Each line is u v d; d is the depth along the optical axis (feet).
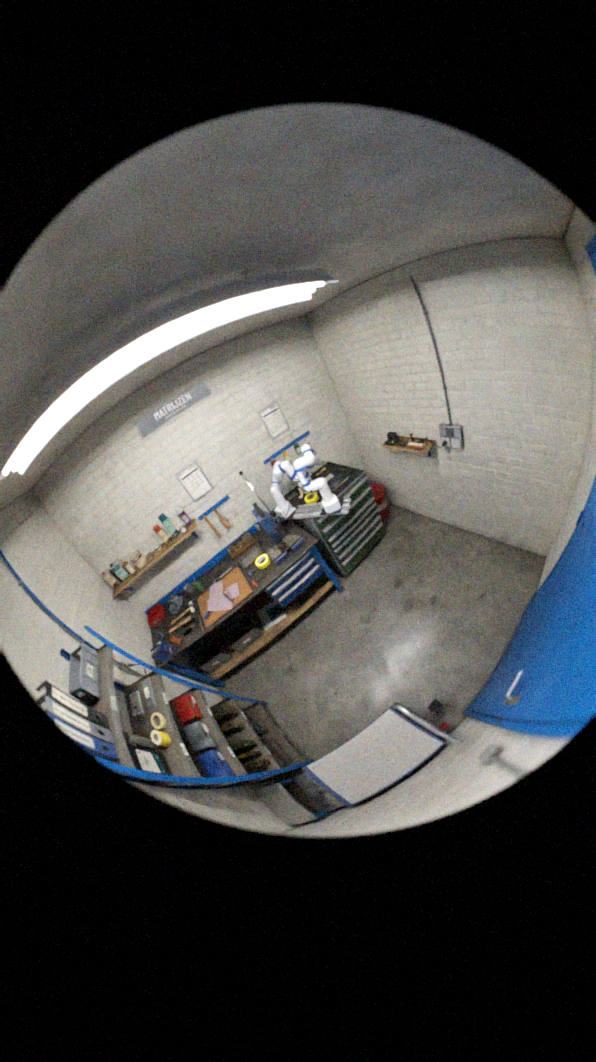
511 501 4.970
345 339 6.297
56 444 2.441
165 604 5.430
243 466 6.644
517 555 5.190
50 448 2.260
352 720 3.301
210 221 0.805
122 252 0.556
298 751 2.497
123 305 1.169
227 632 6.132
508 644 3.273
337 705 3.823
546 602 2.228
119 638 3.052
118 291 0.929
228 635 5.985
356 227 1.593
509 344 3.029
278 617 6.416
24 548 1.451
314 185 0.718
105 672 1.236
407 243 2.236
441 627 4.775
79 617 2.204
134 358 1.775
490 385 3.933
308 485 5.525
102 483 4.094
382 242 2.144
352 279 3.989
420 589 6.114
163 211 0.440
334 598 7.091
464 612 4.793
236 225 1.004
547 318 2.000
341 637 5.744
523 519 4.821
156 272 1.069
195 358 5.116
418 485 7.848
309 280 2.256
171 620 4.787
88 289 0.605
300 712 3.817
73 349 1.050
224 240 1.157
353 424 8.668
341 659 5.096
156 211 0.402
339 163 0.457
